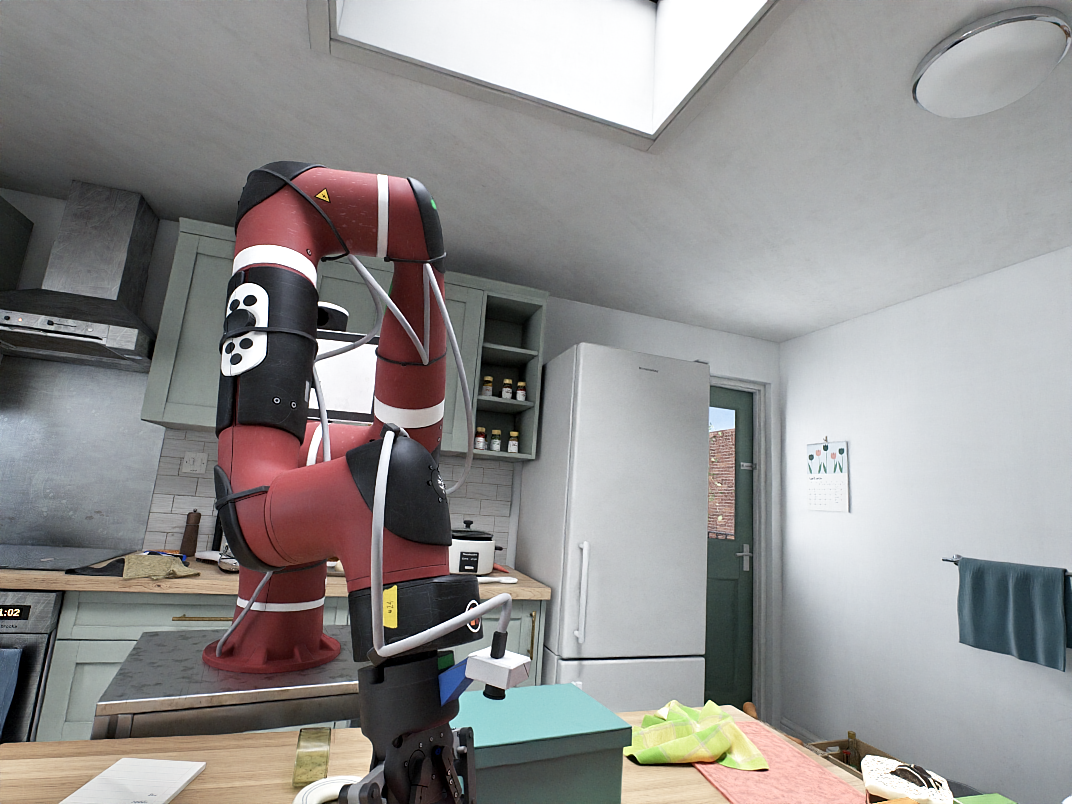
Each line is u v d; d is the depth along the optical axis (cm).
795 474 301.8
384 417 77.9
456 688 38.2
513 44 140.6
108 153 179.7
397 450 44.1
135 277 208.1
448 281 227.7
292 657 82.0
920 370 239.9
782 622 296.6
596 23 150.9
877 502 251.7
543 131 154.4
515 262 242.6
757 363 318.7
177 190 200.9
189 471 212.8
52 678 145.8
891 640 236.3
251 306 53.0
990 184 161.3
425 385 76.0
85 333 170.9
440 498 44.4
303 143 167.7
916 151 149.9
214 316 196.7
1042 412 193.4
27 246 206.2
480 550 204.2
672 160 162.9
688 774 63.7
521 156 166.5
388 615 38.9
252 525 43.9
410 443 45.5
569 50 146.3
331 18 120.6
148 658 79.2
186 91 147.8
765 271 232.3
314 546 43.7
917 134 143.2
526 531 236.8
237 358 50.4
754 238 205.2
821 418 289.5
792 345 316.6
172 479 211.2
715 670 292.4
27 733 139.2
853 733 230.7
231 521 44.3
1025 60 109.8
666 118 144.6
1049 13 104.4
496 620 189.2
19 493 194.3
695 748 66.2
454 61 134.0
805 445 297.7
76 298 187.3
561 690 64.7
